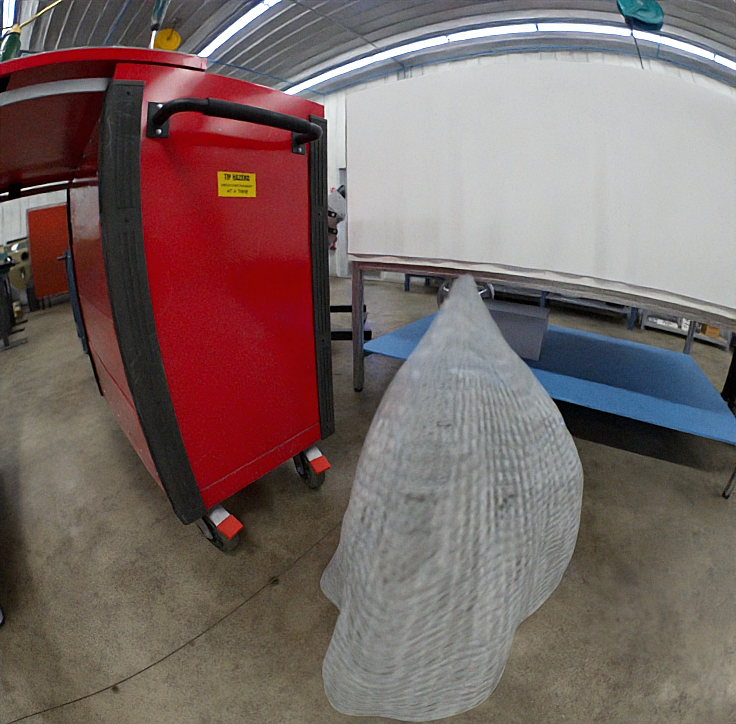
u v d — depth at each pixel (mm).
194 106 390
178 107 378
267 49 3327
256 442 778
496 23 2532
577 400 1089
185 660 450
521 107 844
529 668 440
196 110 399
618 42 2019
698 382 1156
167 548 741
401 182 1191
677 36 1162
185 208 516
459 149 1017
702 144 511
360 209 1339
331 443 1276
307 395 898
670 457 1008
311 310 842
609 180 761
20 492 762
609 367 1377
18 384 1610
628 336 2679
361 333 1600
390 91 1083
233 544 731
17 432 1102
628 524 759
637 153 674
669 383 1173
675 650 304
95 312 698
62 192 4583
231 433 711
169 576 657
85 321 1007
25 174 649
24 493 766
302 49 3466
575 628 503
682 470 916
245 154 580
